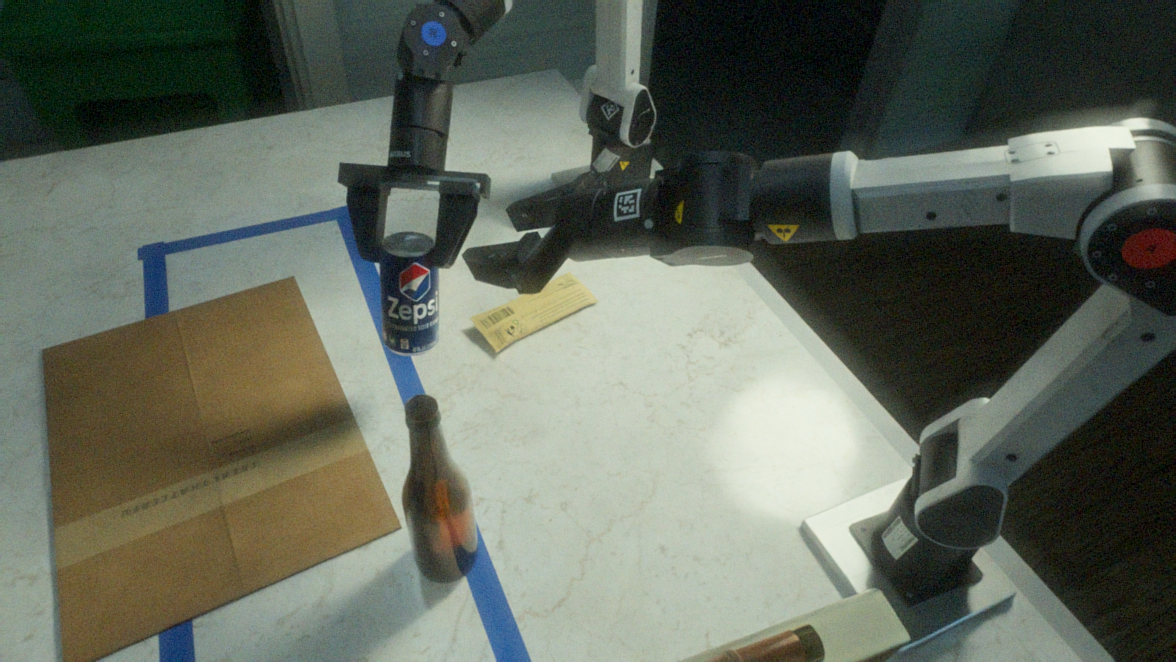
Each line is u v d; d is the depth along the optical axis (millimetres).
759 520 751
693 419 841
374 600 679
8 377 853
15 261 997
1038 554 1601
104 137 1786
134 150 1198
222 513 733
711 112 2939
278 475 766
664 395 865
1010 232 2433
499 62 1700
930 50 2276
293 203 1109
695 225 515
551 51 1737
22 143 2628
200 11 1587
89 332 907
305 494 751
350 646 649
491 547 720
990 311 2155
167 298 954
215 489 752
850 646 480
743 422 840
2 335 899
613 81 995
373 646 649
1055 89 2272
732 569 712
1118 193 402
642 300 980
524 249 583
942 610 676
